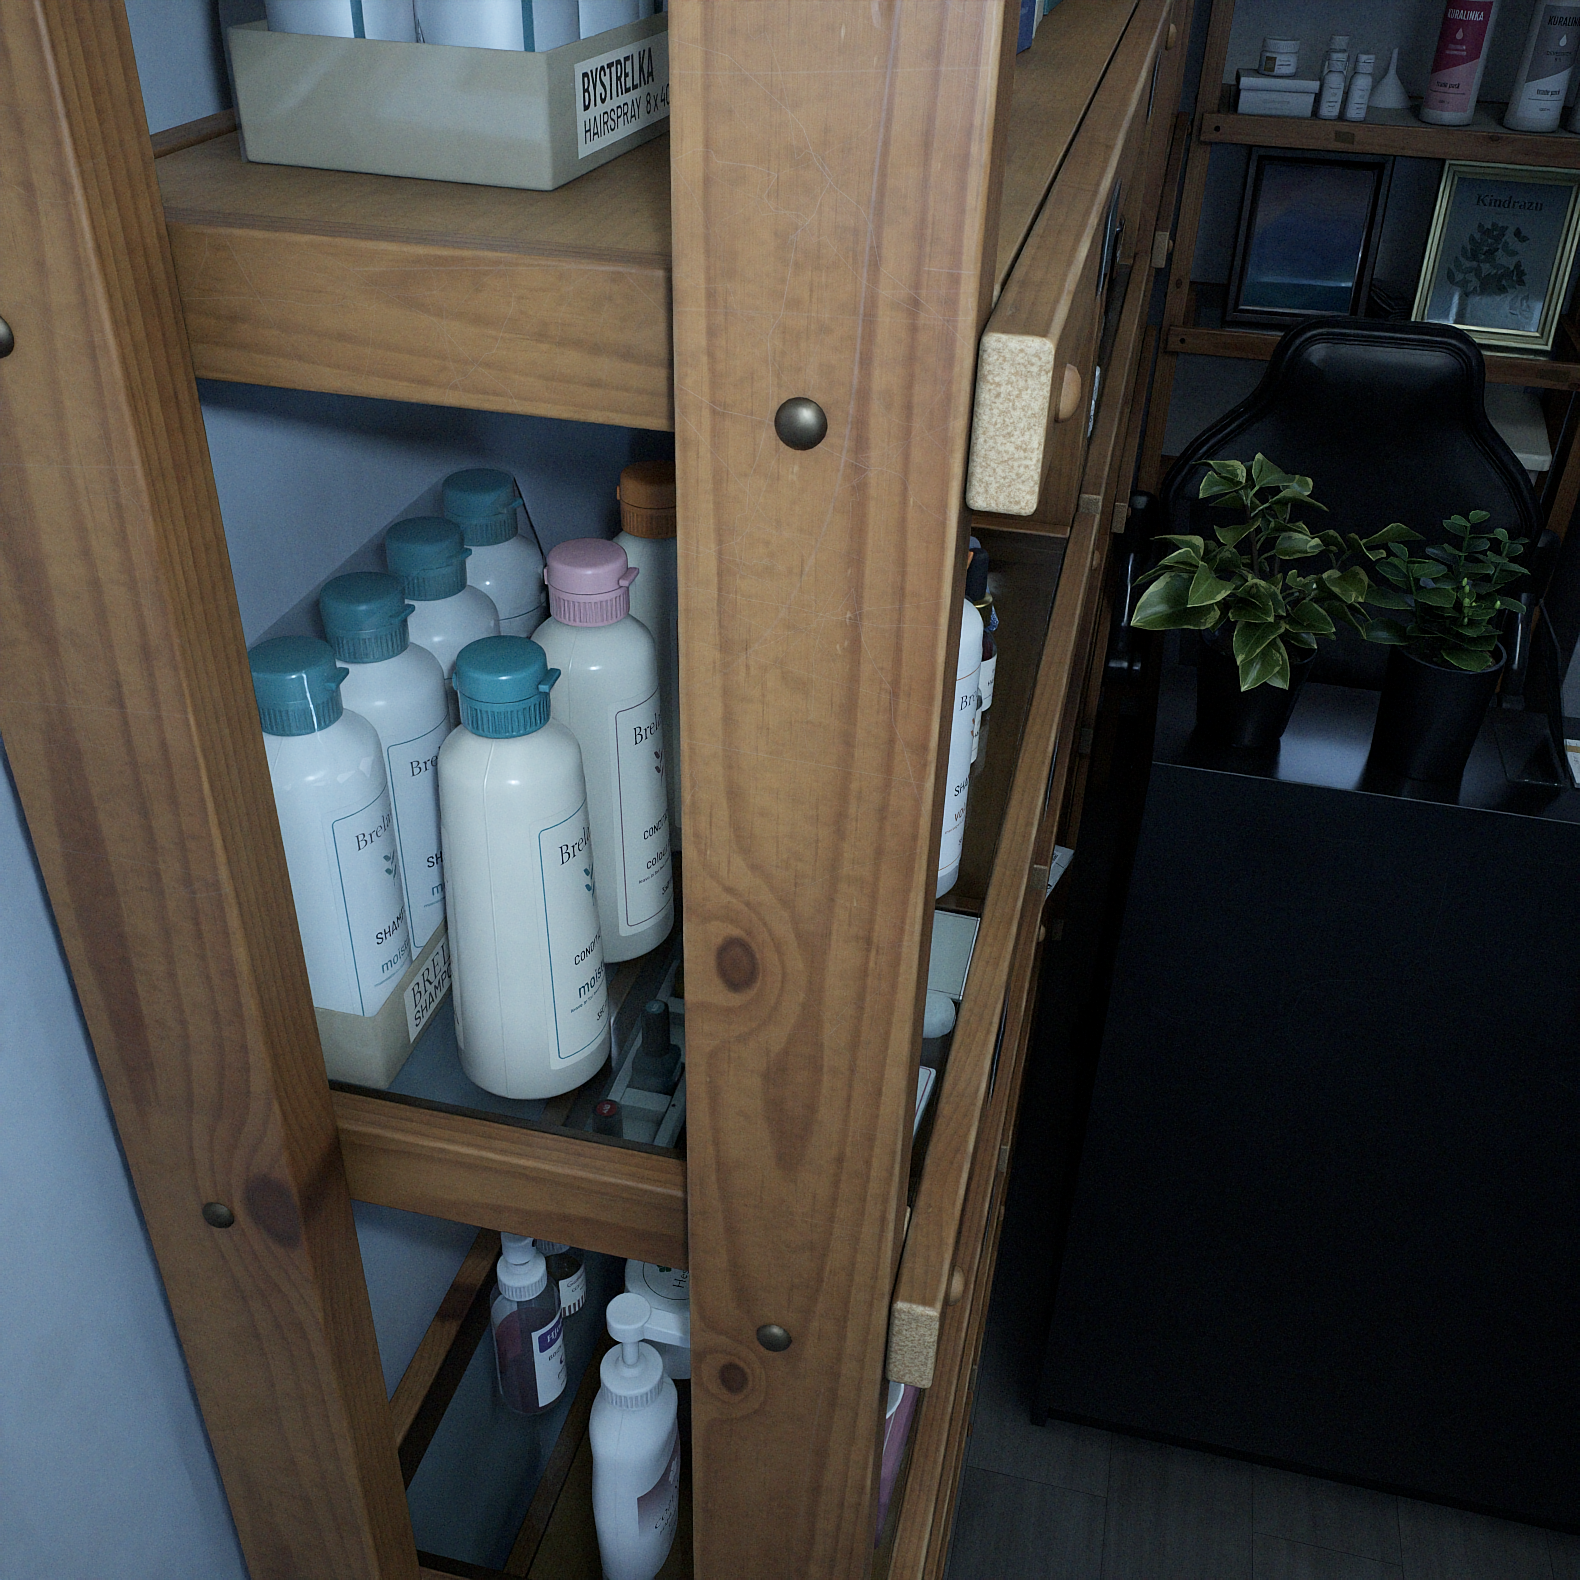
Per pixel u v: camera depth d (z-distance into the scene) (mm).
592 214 469
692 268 377
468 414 929
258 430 711
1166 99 1824
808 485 400
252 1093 583
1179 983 1606
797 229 366
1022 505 395
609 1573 841
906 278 366
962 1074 671
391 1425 744
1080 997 2796
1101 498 1212
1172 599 1407
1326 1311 1806
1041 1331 2196
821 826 456
